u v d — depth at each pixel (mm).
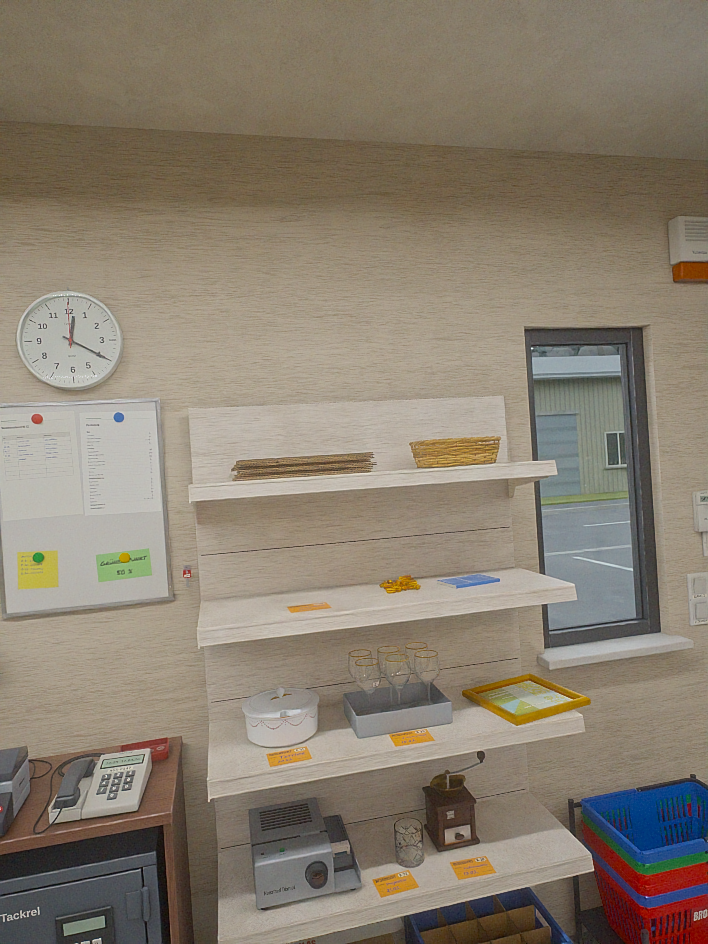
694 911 1816
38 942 1374
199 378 1869
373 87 1711
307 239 1945
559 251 2141
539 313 2122
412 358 2019
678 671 2236
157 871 1441
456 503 1980
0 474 1734
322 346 1953
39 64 1530
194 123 1828
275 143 1925
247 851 1805
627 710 2188
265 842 1634
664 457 2229
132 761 1561
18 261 1759
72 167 1793
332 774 1527
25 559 1747
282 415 1858
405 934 1901
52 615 1773
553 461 1742
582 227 2162
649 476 2267
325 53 1559
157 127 1836
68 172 1790
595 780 2158
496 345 2086
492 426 2010
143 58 1533
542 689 1871
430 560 1959
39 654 1765
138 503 1815
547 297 2130
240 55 1545
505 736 1635
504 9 1447
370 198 1991
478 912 1950
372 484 1618
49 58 1511
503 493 2017
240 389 1895
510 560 2021
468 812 1770
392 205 2008
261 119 1830
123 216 1823
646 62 1679
